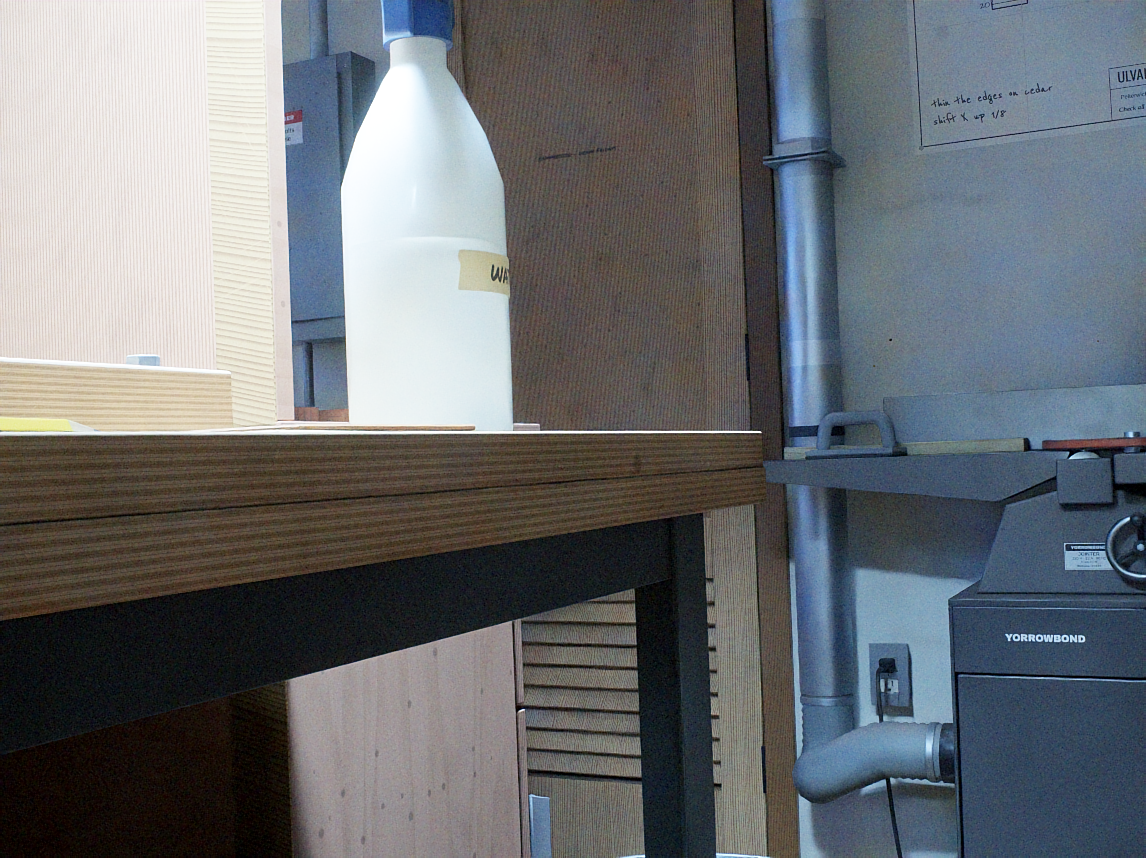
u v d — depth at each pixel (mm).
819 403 2411
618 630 2739
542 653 2812
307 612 379
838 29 2508
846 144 2503
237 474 314
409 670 975
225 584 308
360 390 626
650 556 605
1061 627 1951
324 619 386
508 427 640
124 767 889
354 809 907
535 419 2814
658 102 2687
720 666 2623
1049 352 2345
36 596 258
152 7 878
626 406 2721
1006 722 1984
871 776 2207
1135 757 1905
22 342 932
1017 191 2368
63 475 267
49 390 509
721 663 2622
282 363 840
